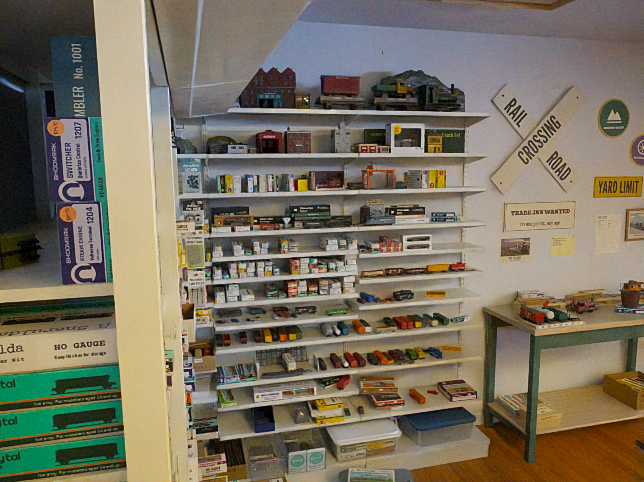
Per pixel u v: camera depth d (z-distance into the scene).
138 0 0.451
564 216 3.555
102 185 0.497
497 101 3.303
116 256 0.476
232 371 2.915
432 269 3.114
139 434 0.504
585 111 3.496
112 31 0.449
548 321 3.038
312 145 3.045
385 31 3.064
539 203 3.489
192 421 1.834
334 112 2.783
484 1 2.575
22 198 1.098
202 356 2.717
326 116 3.044
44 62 1.084
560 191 3.533
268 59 2.913
